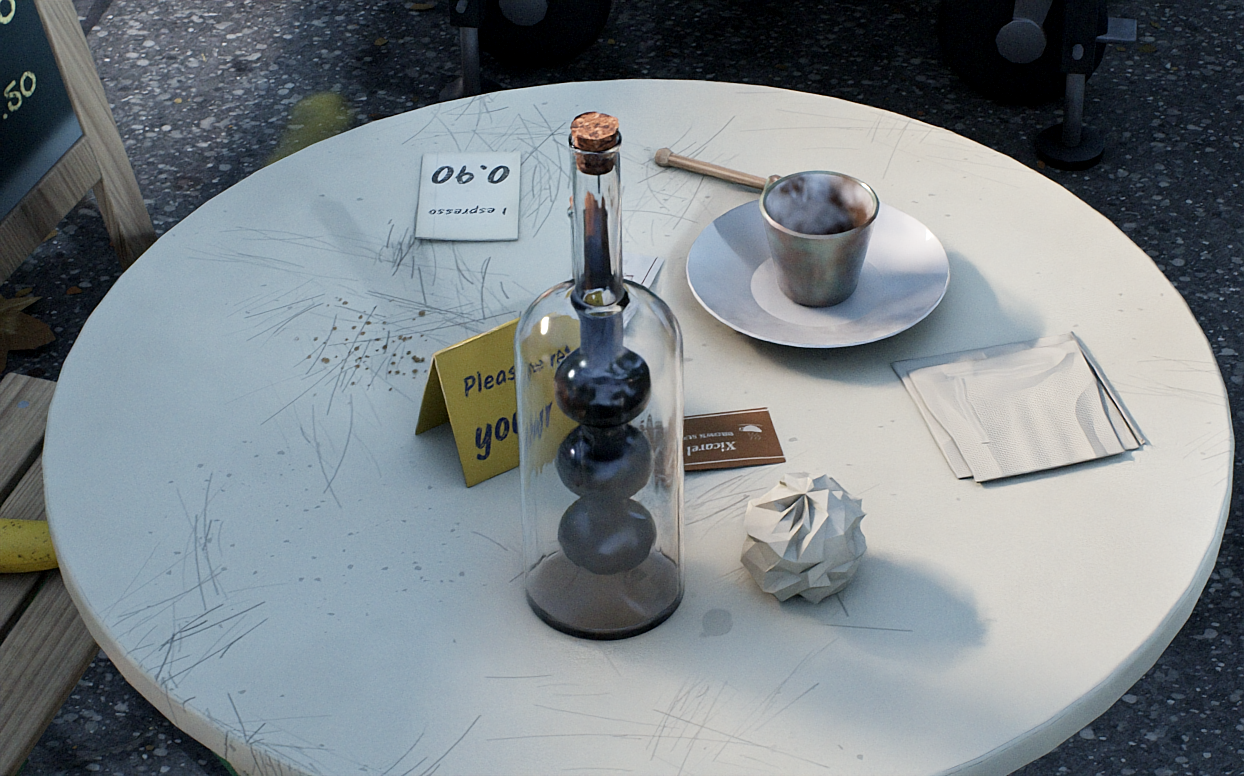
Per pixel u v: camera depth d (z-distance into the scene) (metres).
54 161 2.642
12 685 1.779
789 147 1.714
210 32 3.205
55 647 1.804
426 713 1.364
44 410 1.983
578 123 1.269
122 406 1.544
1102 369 1.549
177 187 2.978
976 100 3.066
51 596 1.839
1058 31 2.985
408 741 1.350
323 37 3.191
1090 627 1.398
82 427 1.531
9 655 1.799
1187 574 1.425
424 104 3.084
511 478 1.492
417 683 1.379
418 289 1.616
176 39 3.196
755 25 3.188
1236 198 2.921
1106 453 1.490
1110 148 2.993
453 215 1.665
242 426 1.528
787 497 1.402
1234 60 3.116
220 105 3.092
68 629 1.816
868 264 1.616
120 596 1.430
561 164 1.706
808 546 1.388
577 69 3.129
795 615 1.409
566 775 1.332
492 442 1.488
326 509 1.476
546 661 1.389
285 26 3.210
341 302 1.609
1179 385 1.537
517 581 1.432
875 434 1.512
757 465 1.495
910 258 1.609
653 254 1.636
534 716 1.361
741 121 1.736
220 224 1.668
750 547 1.413
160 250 1.650
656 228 1.655
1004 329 1.577
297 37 3.192
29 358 2.766
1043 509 1.464
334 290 1.617
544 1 3.061
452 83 3.091
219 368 1.566
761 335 1.551
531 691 1.374
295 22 3.216
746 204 1.640
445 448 1.511
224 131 3.054
